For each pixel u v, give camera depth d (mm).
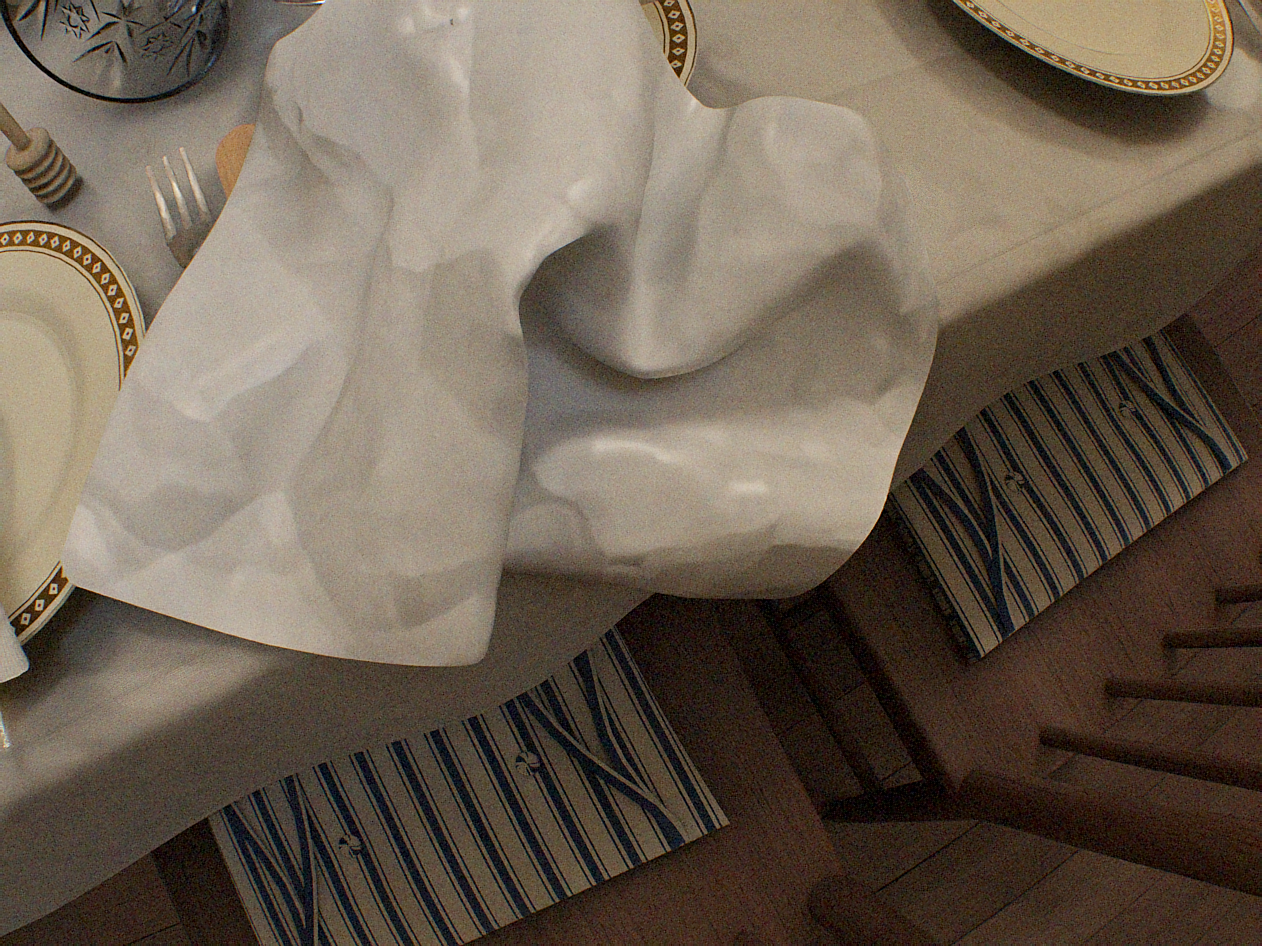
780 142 221
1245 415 593
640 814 476
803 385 261
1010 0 313
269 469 237
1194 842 281
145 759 248
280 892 452
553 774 483
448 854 463
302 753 346
